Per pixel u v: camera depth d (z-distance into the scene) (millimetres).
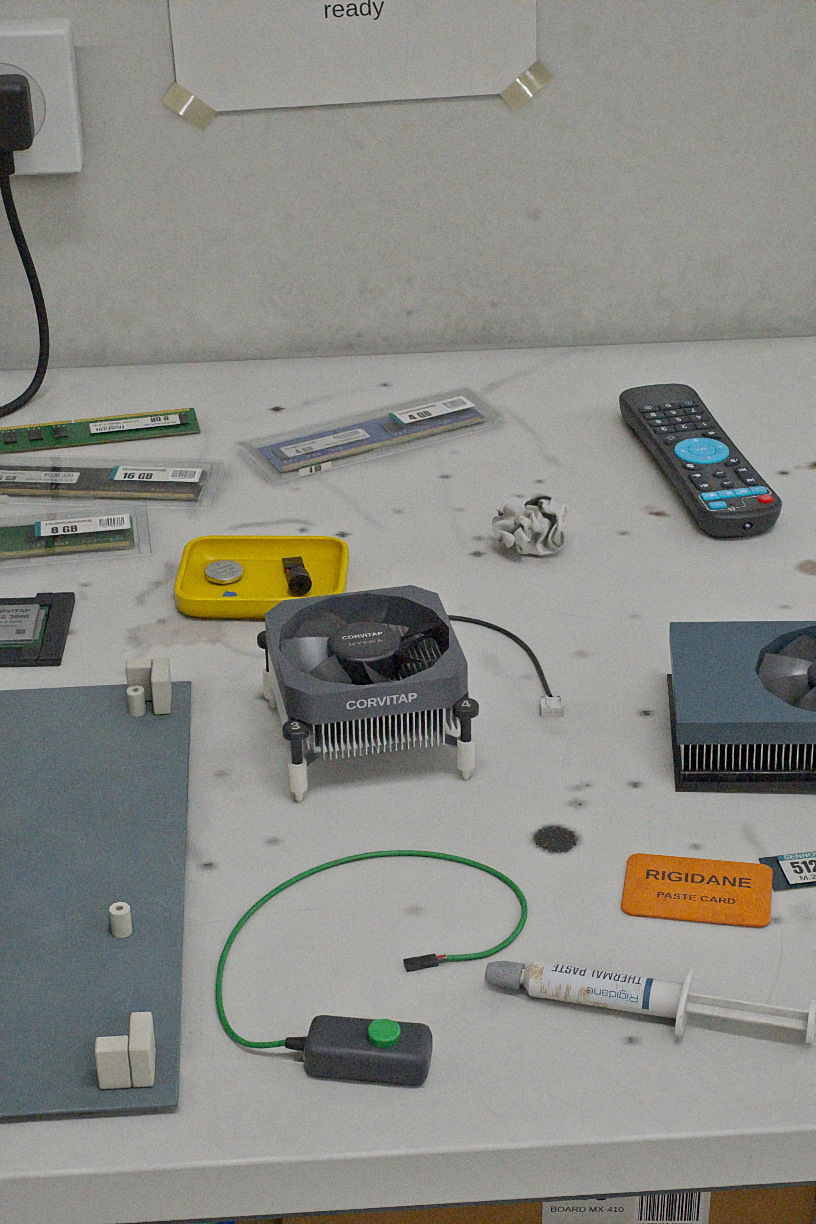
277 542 1106
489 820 917
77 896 869
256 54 1229
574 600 1073
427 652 958
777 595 1074
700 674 949
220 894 877
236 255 1294
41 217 1274
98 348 1320
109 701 991
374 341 1330
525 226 1297
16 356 1319
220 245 1290
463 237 1298
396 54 1234
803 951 841
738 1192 1267
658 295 1326
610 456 1207
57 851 895
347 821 918
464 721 926
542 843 903
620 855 895
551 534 1102
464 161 1273
